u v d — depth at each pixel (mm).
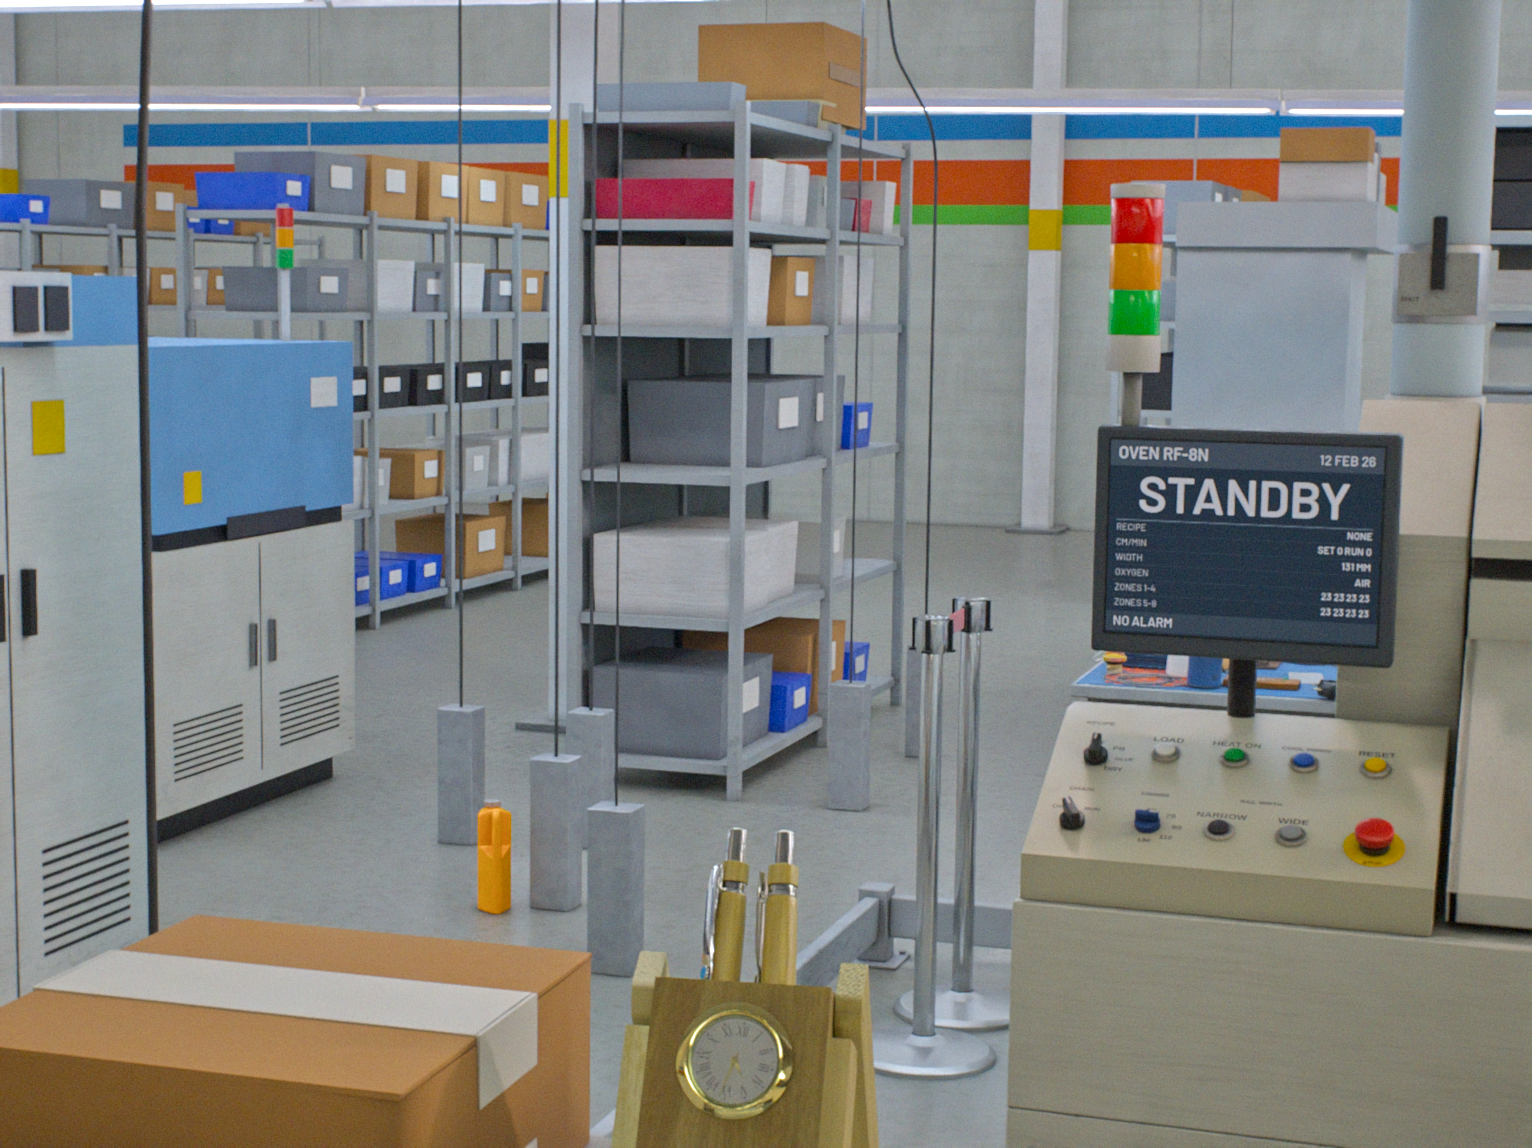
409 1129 699
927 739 5331
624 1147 714
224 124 19962
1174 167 17501
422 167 12647
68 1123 725
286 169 11603
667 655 8680
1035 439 17754
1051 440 17769
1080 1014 2506
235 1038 740
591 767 7413
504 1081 765
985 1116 5051
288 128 19776
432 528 13441
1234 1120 2466
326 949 841
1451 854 2437
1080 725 2690
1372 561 2567
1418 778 2533
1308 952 2422
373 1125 695
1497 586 2592
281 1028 750
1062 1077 2520
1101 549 2661
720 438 8484
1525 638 2589
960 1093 5196
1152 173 17556
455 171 12929
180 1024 753
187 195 16684
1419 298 3049
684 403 8508
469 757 7433
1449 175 3029
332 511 8310
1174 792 2568
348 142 19615
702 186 8051
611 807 6040
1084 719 2698
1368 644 2578
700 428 8503
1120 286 2612
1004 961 6240
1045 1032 2521
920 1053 5358
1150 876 2478
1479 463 2698
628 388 8568
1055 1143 2531
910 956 6275
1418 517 2654
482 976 810
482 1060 746
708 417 8487
